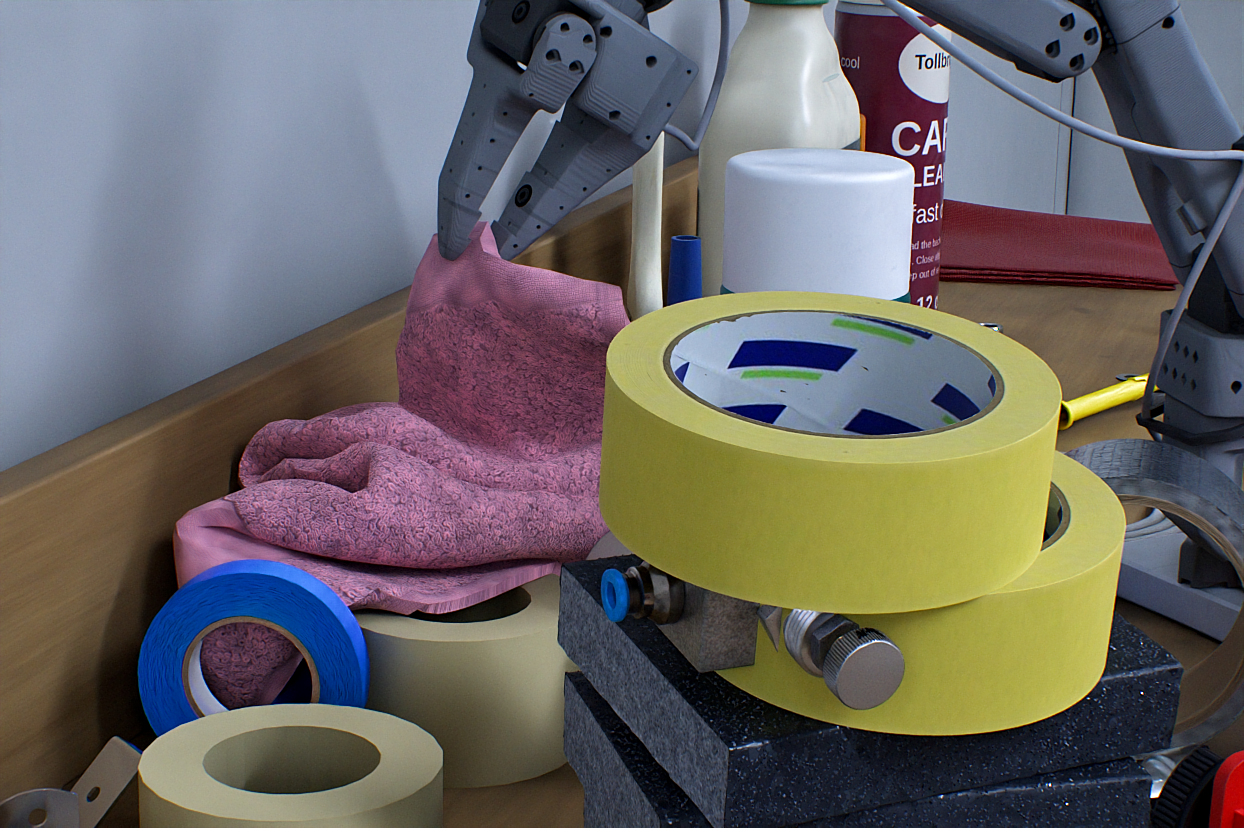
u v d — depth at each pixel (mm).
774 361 612
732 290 784
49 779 751
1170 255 897
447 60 1061
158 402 821
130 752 717
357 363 935
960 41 2135
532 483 809
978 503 538
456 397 845
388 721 689
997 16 810
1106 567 573
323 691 752
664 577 571
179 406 817
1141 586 942
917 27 780
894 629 554
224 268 885
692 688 580
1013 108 2423
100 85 792
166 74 832
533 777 775
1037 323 1440
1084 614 571
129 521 782
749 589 541
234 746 678
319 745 686
